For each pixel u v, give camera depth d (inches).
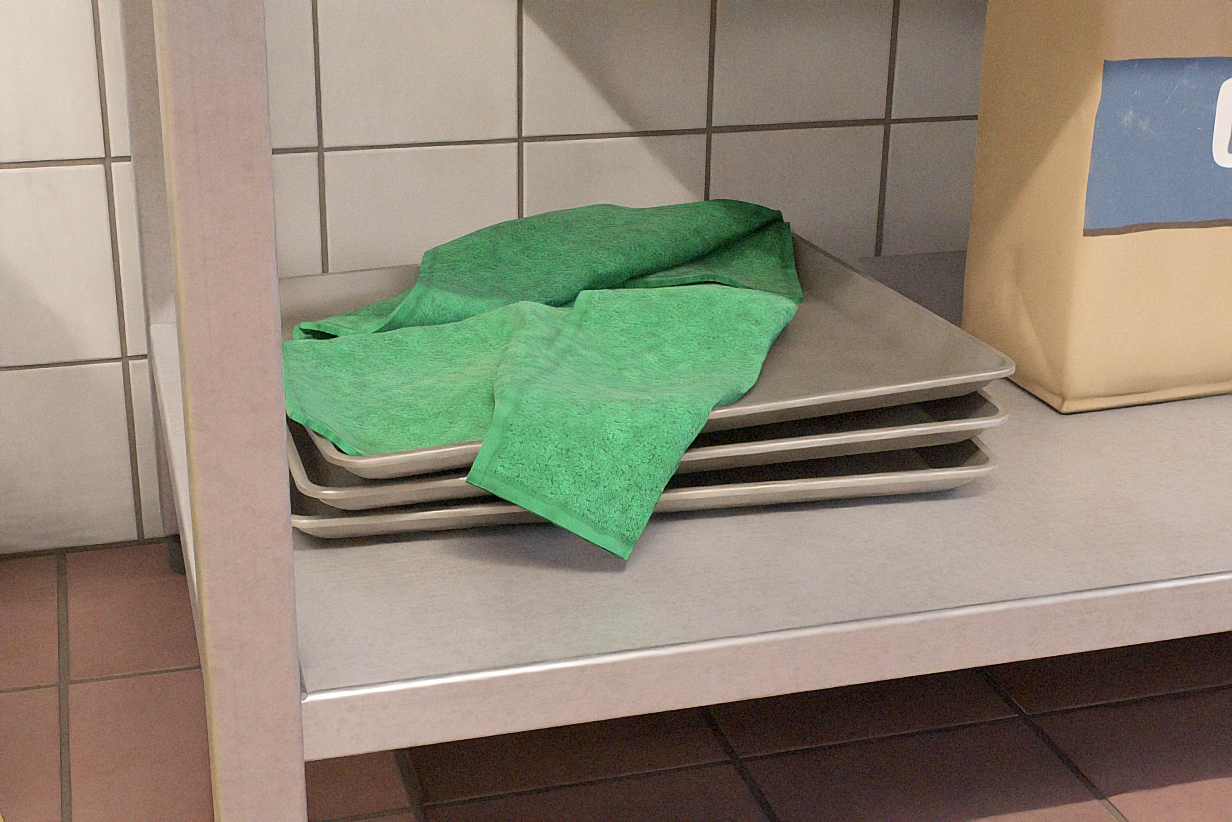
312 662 32.61
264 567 30.22
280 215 52.10
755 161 55.77
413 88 51.87
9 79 48.60
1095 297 43.32
